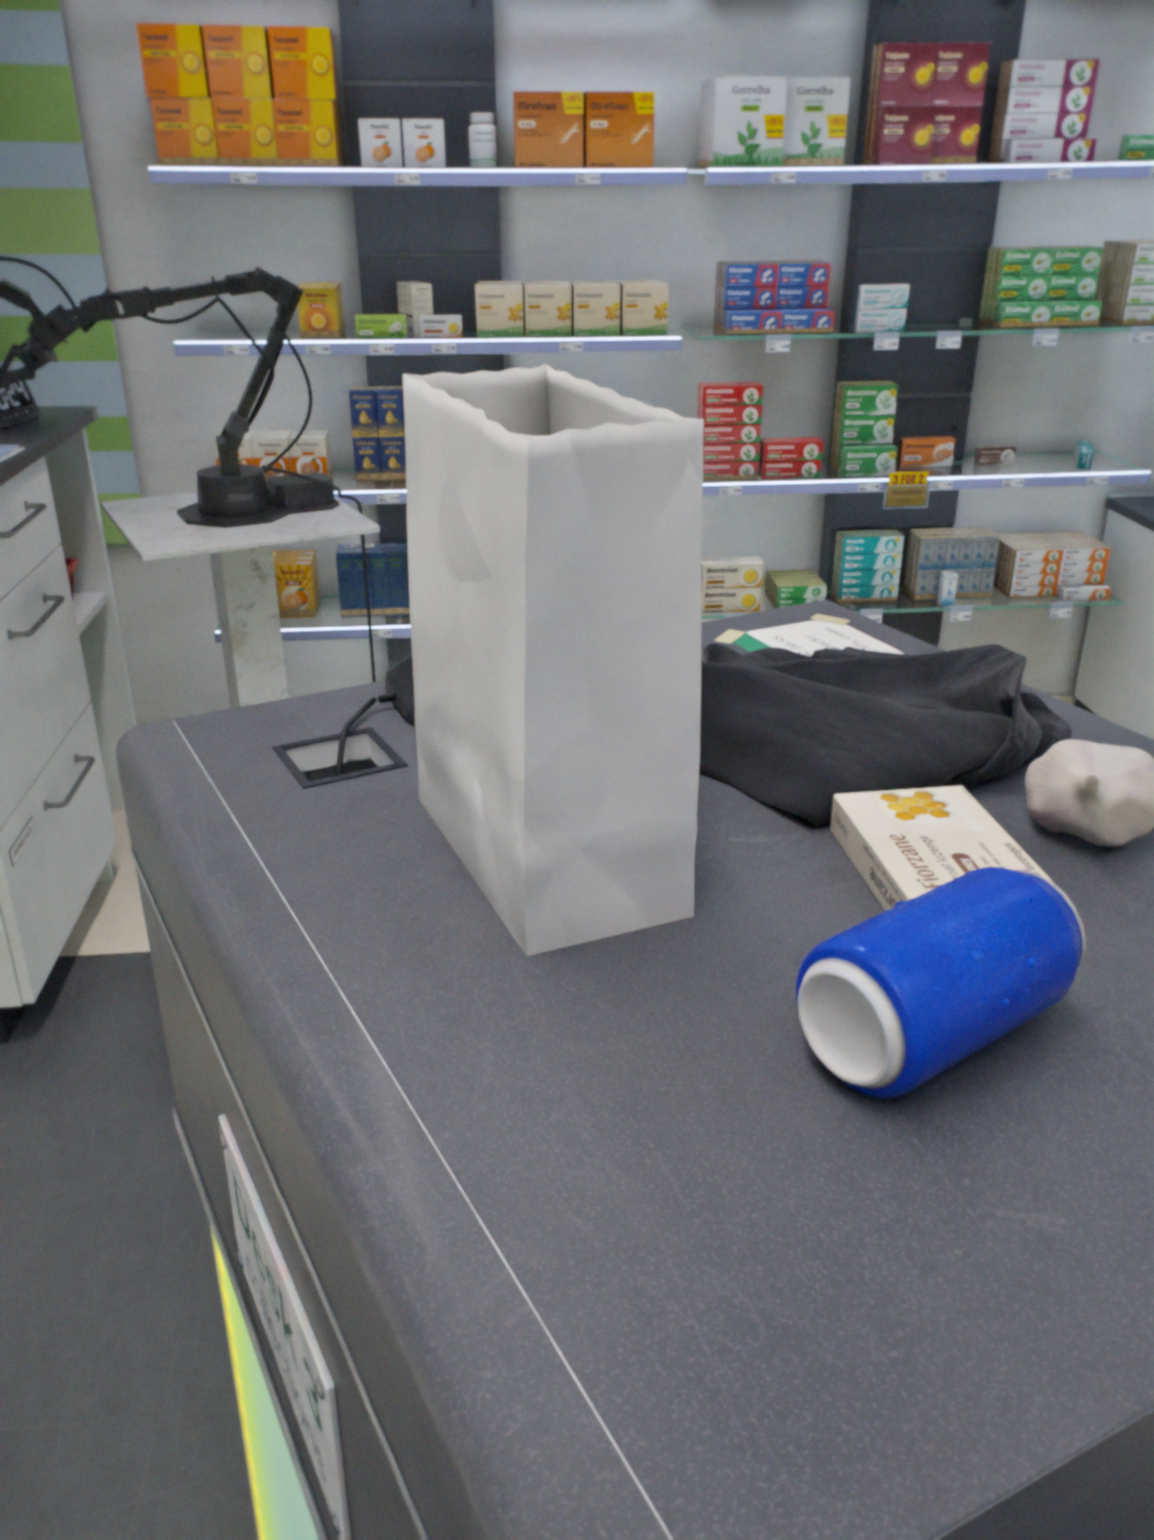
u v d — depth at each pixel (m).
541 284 2.620
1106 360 2.984
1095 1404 0.387
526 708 0.551
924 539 2.939
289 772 0.788
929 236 2.755
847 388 2.779
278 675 2.562
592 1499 0.360
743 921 0.631
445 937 0.618
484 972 0.591
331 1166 0.488
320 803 0.749
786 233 2.801
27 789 2.115
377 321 2.589
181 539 2.279
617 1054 0.536
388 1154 0.483
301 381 2.841
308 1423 0.633
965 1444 0.375
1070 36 2.691
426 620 0.663
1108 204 2.838
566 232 2.759
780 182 2.525
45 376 2.771
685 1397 0.388
